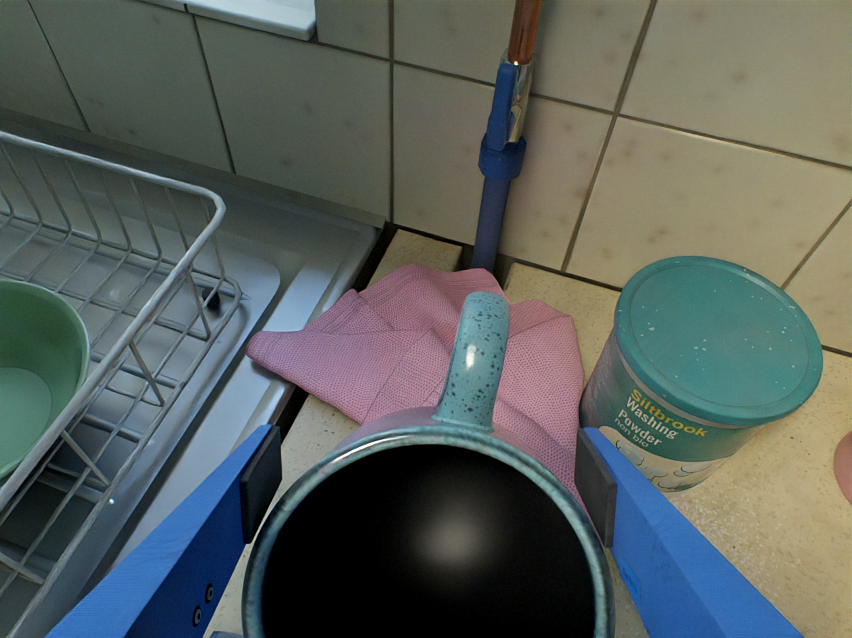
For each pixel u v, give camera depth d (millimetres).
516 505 223
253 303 503
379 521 233
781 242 431
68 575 376
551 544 195
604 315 501
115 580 103
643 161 420
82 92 559
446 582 228
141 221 552
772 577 384
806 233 420
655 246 471
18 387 418
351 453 147
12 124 611
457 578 228
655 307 349
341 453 148
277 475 172
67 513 398
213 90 506
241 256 532
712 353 331
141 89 530
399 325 483
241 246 536
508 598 209
